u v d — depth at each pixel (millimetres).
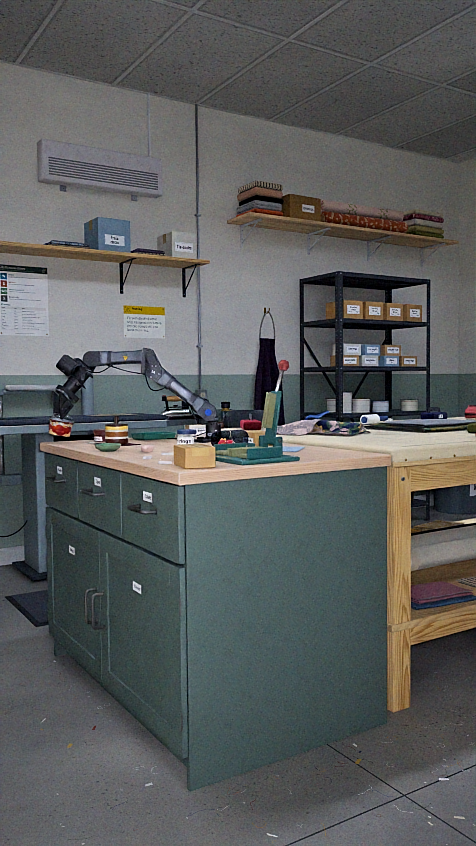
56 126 4445
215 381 5116
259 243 5265
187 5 3649
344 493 2159
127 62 4287
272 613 2037
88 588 2490
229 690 1971
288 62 4310
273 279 5343
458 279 6384
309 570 2101
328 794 1900
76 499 2540
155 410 4878
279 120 5261
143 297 4798
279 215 5002
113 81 4554
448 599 2578
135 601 2147
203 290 5035
